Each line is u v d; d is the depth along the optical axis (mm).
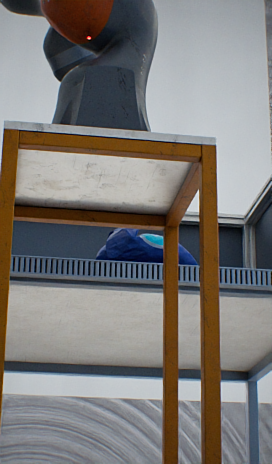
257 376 3140
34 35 3758
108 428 3230
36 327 2714
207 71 3778
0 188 1526
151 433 3238
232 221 3430
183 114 3696
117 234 2328
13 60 3707
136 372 3182
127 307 2496
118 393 3277
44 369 3146
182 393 3299
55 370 3150
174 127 3672
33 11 2132
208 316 1499
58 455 3180
